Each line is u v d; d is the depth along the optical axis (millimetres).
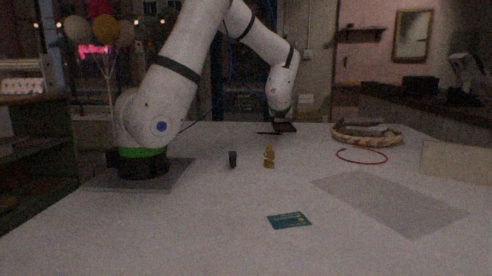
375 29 3293
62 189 2353
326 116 3702
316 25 3482
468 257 453
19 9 3921
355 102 3608
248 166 880
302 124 1529
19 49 4042
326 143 1141
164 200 657
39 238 513
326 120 3714
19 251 476
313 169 850
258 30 885
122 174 757
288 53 963
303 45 3559
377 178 777
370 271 423
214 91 3899
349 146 1095
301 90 3701
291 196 672
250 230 533
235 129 1417
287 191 700
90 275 419
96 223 561
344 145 1110
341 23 3401
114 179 756
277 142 1162
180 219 573
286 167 869
